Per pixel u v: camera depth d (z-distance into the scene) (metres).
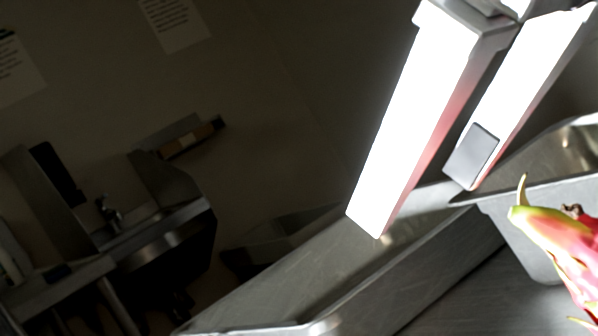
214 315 1.012
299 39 3.681
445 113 0.350
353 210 0.401
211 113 3.638
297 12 3.604
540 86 0.411
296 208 3.756
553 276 0.759
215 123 3.530
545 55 0.403
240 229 3.616
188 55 3.629
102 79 3.435
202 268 3.268
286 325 0.812
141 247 3.014
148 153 3.294
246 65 3.752
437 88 0.341
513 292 0.809
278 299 1.054
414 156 0.363
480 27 0.318
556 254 0.556
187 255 3.157
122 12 3.519
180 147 3.409
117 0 3.516
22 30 3.309
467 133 0.438
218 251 3.554
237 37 3.753
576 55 2.772
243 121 3.702
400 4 3.192
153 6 3.583
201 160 3.583
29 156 2.965
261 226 3.575
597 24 2.659
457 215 0.888
